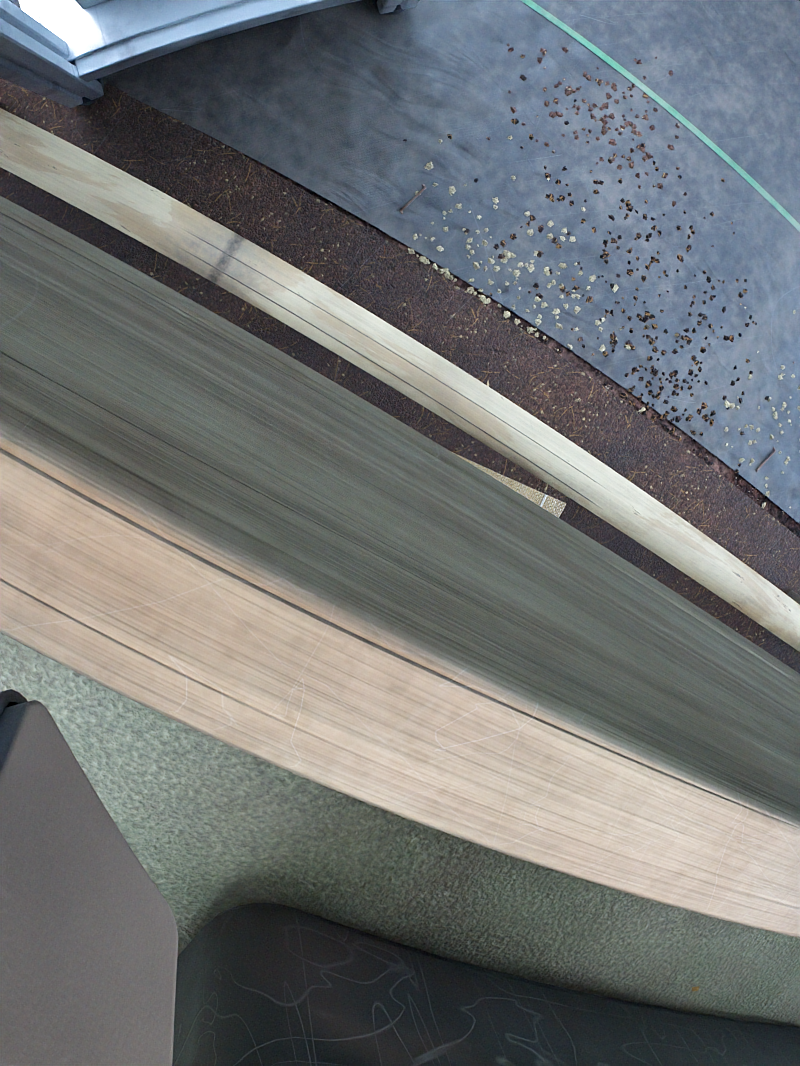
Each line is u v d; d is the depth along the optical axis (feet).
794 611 2.470
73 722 0.414
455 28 2.532
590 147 2.757
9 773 0.168
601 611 0.483
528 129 2.708
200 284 2.775
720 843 0.345
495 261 2.881
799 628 2.490
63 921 0.165
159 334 0.442
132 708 0.415
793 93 2.734
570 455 2.156
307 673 0.278
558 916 0.537
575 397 3.120
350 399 0.617
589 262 2.923
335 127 2.626
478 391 2.061
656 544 2.296
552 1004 0.500
